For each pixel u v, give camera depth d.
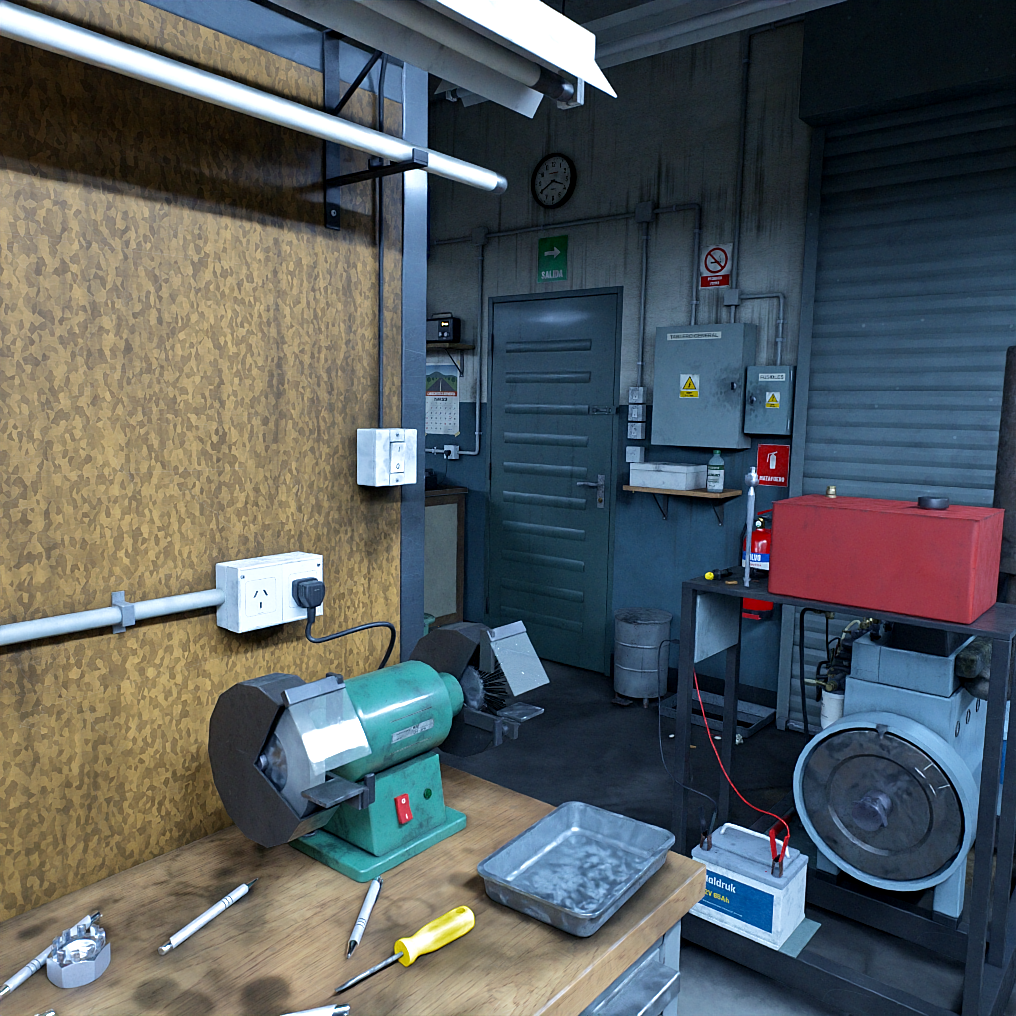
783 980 2.113
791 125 3.767
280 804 0.890
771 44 3.795
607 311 4.433
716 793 3.235
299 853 1.026
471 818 1.119
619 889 0.899
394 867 0.998
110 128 0.899
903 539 1.873
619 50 2.173
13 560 0.863
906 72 3.248
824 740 2.367
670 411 4.082
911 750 2.137
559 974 0.817
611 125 4.330
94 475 0.917
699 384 3.976
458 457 5.166
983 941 1.821
